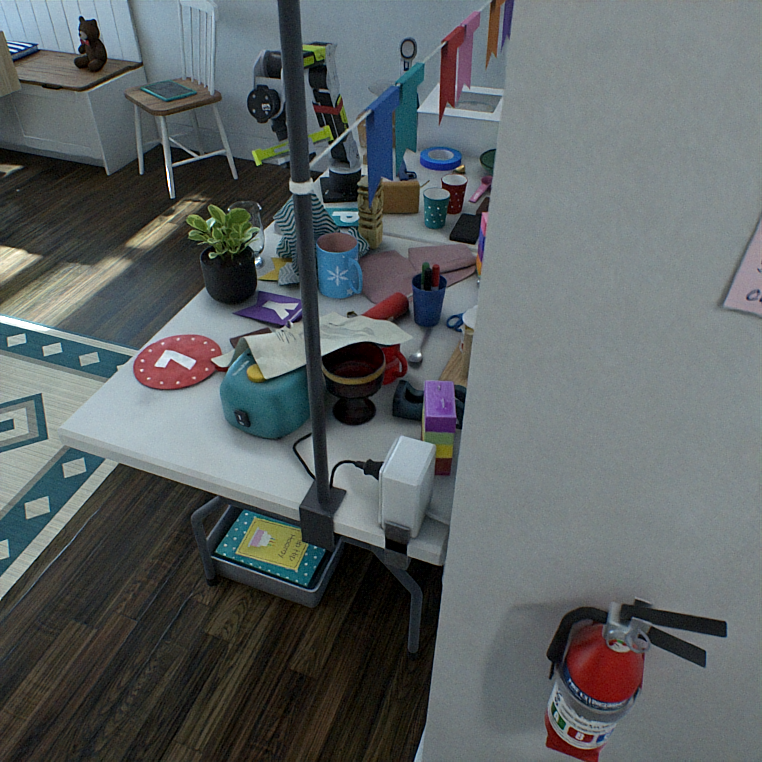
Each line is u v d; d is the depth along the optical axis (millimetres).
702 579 769
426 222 1847
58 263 3114
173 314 2817
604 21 470
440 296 1461
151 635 1752
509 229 591
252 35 3533
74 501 2075
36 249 3207
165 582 1869
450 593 967
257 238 1517
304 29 3416
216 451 1228
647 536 758
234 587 1858
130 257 3156
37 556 1926
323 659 1706
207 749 1545
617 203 543
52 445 2250
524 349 663
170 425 1278
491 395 714
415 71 1082
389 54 3341
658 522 739
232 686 1654
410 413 1280
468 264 1686
